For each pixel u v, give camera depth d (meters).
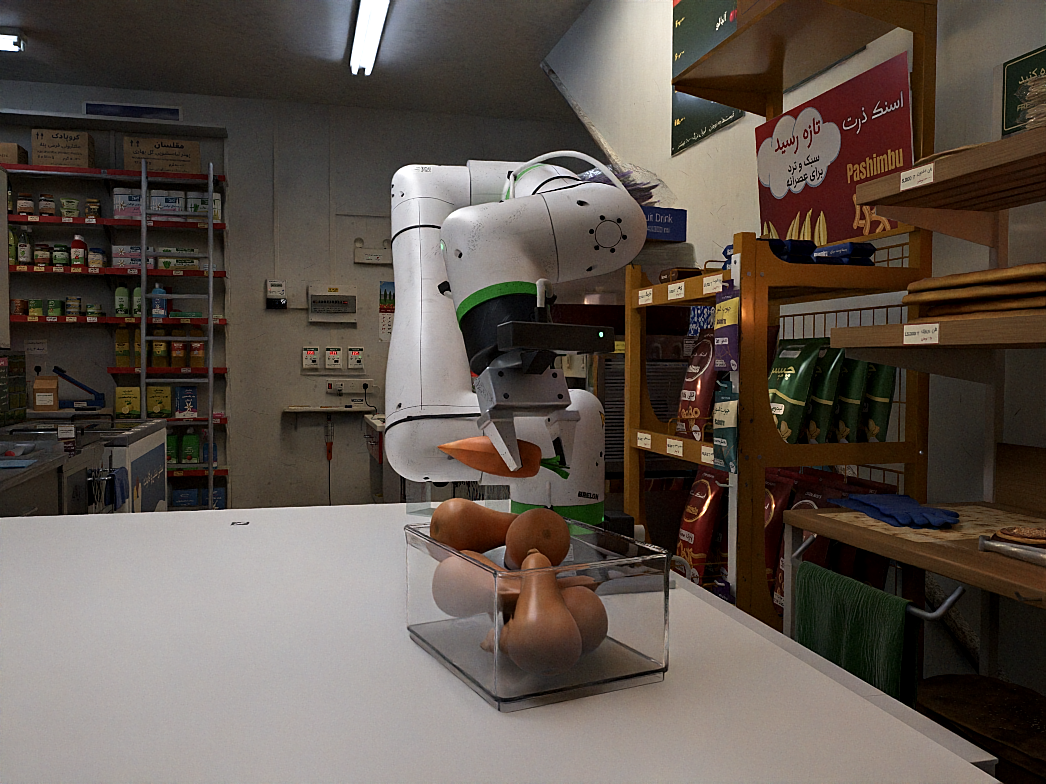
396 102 5.875
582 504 1.201
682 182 3.233
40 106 5.481
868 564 1.802
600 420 1.224
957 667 1.890
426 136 6.105
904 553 1.306
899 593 2.071
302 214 5.912
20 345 5.503
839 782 0.633
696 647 0.931
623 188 1.067
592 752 0.680
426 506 1.831
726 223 2.903
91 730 0.717
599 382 2.309
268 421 5.906
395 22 4.489
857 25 1.820
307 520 1.665
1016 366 1.734
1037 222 1.683
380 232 6.049
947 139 1.915
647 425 2.235
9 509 2.112
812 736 0.710
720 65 2.068
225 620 1.022
